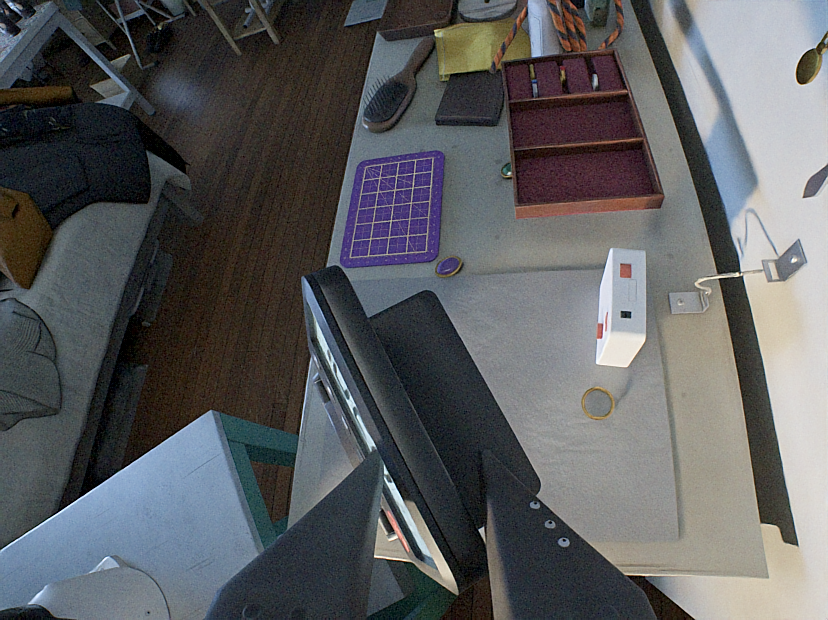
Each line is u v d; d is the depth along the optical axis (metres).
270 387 1.498
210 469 0.464
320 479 0.440
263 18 2.337
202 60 2.727
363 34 2.273
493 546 0.115
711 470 0.348
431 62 0.669
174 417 1.559
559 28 0.482
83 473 1.321
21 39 1.794
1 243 1.109
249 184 1.973
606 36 0.598
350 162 0.617
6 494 1.038
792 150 0.307
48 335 1.170
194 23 3.085
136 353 1.749
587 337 0.428
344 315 0.158
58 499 1.161
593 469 0.377
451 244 0.514
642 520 0.347
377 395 0.148
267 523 0.465
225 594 0.090
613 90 0.437
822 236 0.280
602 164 0.420
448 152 0.575
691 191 0.460
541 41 0.513
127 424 1.589
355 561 0.104
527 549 0.107
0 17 1.768
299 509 0.434
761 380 0.376
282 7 2.733
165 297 1.831
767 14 0.323
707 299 0.391
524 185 0.434
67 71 3.534
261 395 1.495
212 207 1.985
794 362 0.320
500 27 0.637
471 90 0.596
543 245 0.483
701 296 0.406
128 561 0.443
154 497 0.468
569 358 0.424
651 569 0.330
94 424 1.381
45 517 1.122
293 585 0.094
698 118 0.490
